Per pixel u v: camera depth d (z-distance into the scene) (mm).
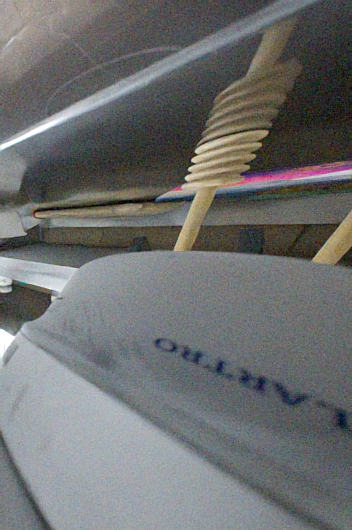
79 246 669
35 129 61
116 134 66
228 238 443
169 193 237
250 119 59
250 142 68
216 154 74
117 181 149
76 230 704
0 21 74
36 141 69
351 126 67
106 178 136
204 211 85
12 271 514
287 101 50
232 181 74
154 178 143
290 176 154
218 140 72
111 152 83
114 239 622
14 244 679
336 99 50
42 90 55
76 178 132
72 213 427
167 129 63
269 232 399
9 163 93
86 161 94
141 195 249
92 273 62
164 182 161
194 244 489
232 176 73
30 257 499
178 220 479
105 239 642
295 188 220
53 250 602
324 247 87
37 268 443
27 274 476
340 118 61
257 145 68
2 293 963
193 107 51
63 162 95
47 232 800
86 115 53
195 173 80
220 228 446
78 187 169
